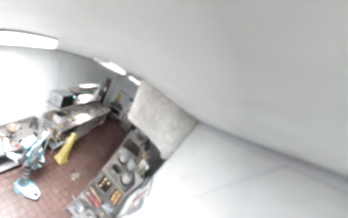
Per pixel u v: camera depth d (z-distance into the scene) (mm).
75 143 3445
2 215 1924
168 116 359
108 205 1092
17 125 2529
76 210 1606
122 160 1612
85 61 2479
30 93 2403
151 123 658
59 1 98
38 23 283
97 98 3796
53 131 3205
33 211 1965
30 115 2802
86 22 151
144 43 62
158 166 546
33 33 507
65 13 145
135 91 3190
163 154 459
